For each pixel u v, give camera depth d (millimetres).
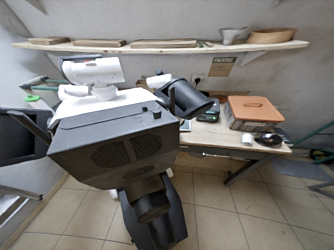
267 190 1342
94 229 1147
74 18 921
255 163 912
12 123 292
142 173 356
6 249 1107
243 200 1274
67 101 361
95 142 199
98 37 981
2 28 909
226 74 1066
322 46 890
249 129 827
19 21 988
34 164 1138
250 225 1147
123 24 900
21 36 992
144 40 869
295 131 1491
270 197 1298
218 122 923
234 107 831
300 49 905
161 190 472
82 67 293
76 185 1417
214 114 867
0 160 280
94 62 297
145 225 1023
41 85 1005
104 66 292
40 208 1264
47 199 1309
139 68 1117
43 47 843
